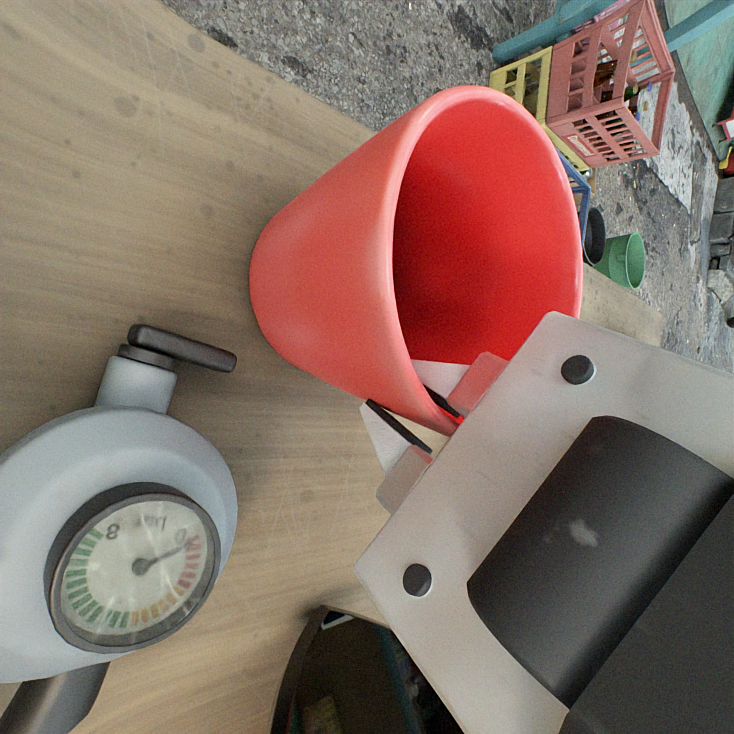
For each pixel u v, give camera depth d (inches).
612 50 63.10
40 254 5.46
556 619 2.41
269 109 7.32
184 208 6.60
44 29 5.42
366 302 4.49
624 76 55.93
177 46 6.28
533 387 3.82
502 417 3.86
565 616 2.39
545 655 2.37
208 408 7.12
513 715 2.75
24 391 5.48
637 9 56.04
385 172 4.25
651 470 2.46
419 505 3.96
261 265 6.74
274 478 8.04
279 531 8.21
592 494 2.60
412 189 7.33
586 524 2.53
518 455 3.60
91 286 5.89
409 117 4.43
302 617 8.74
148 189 6.24
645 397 3.20
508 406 3.88
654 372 3.24
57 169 5.49
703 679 1.97
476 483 3.72
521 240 7.23
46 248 5.50
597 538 2.47
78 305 5.81
